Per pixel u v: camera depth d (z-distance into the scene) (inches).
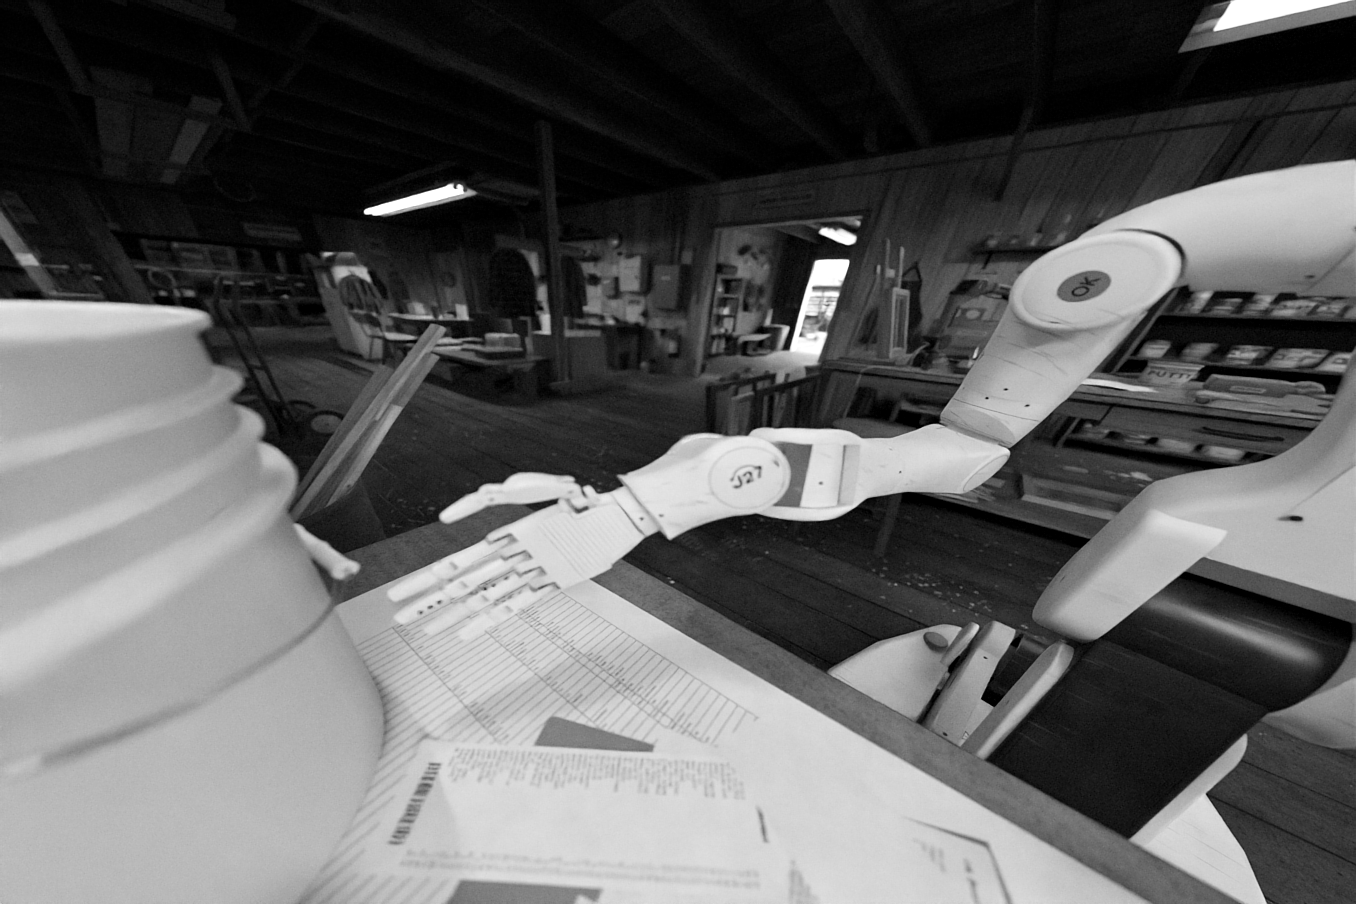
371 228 292.38
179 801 5.56
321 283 216.17
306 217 265.59
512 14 70.30
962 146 112.96
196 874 6.04
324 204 244.02
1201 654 14.25
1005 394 16.40
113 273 220.29
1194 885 9.07
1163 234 11.51
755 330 334.60
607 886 8.62
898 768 11.13
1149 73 90.19
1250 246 10.36
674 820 9.77
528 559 11.64
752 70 85.88
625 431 116.18
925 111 105.10
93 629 4.09
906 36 81.44
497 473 85.39
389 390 39.62
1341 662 12.57
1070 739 16.37
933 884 8.85
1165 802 14.63
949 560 61.66
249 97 105.98
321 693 8.19
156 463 4.92
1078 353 14.19
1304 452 12.44
